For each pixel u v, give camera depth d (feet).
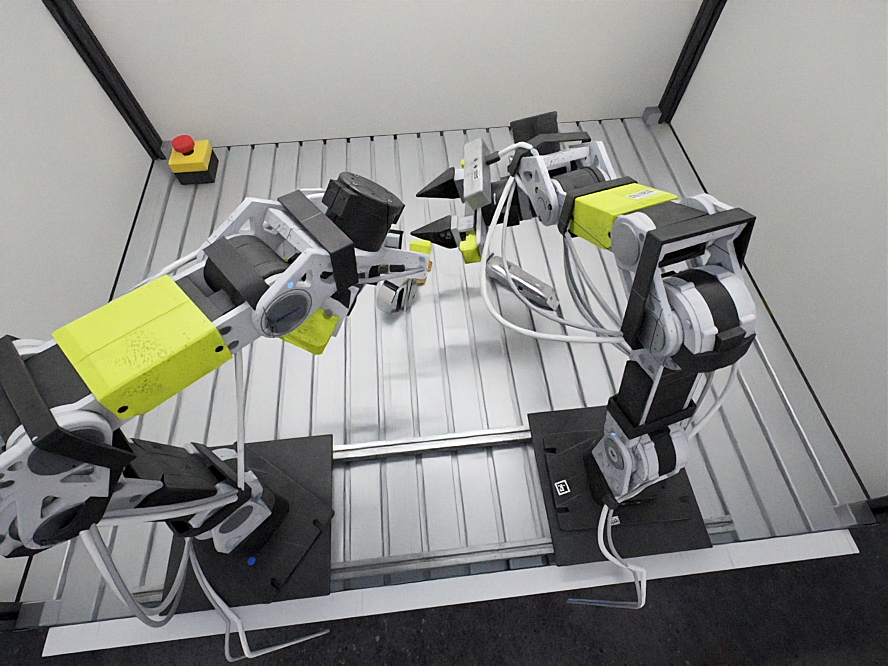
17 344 0.928
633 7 2.806
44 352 0.941
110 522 1.062
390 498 2.125
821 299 2.286
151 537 2.060
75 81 2.563
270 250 1.141
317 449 2.150
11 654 4.163
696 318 1.145
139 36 2.650
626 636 4.232
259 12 2.611
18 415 0.836
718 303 1.155
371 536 2.045
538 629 4.258
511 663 4.131
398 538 2.041
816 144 2.232
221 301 1.064
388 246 1.688
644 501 1.968
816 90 2.204
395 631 4.250
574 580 1.969
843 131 2.087
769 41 2.456
